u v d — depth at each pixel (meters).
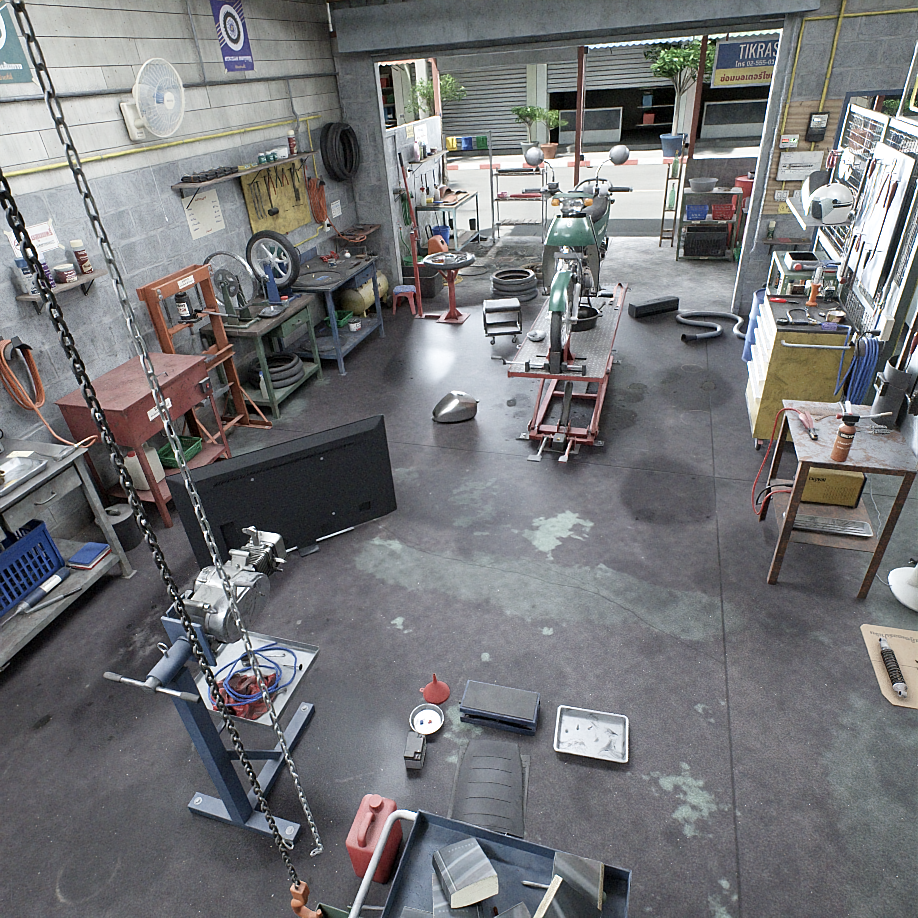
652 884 2.150
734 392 5.136
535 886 1.482
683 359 5.744
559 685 2.856
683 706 2.722
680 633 3.062
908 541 3.504
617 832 2.301
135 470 4.012
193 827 2.421
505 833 2.238
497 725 2.676
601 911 1.352
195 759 2.665
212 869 2.287
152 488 3.907
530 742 2.627
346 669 3.014
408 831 2.354
